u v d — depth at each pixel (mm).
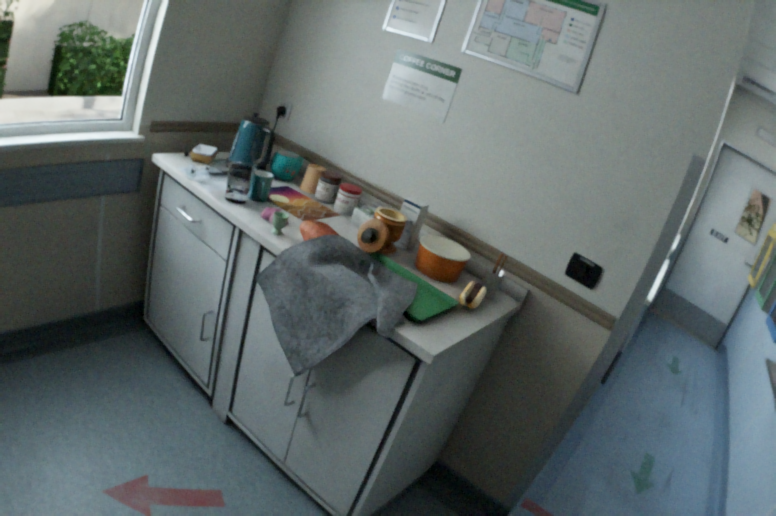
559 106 1501
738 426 2696
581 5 1379
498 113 1634
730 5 1072
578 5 1385
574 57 1434
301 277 1428
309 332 1452
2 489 1166
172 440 1747
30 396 1594
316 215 1812
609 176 1441
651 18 1251
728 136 4206
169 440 1741
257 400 1748
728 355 4211
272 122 2295
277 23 2141
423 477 1990
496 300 1624
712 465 2576
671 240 1345
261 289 1565
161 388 1978
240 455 1814
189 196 1828
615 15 1321
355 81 1972
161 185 1963
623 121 1382
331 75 2042
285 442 1691
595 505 2071
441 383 1450
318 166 2056
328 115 2082
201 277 1848
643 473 2378
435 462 2002
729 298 4533
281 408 1669
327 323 1400
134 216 2061
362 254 1516
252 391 1758
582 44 1408
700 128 1232
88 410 1689
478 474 1885
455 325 1381
